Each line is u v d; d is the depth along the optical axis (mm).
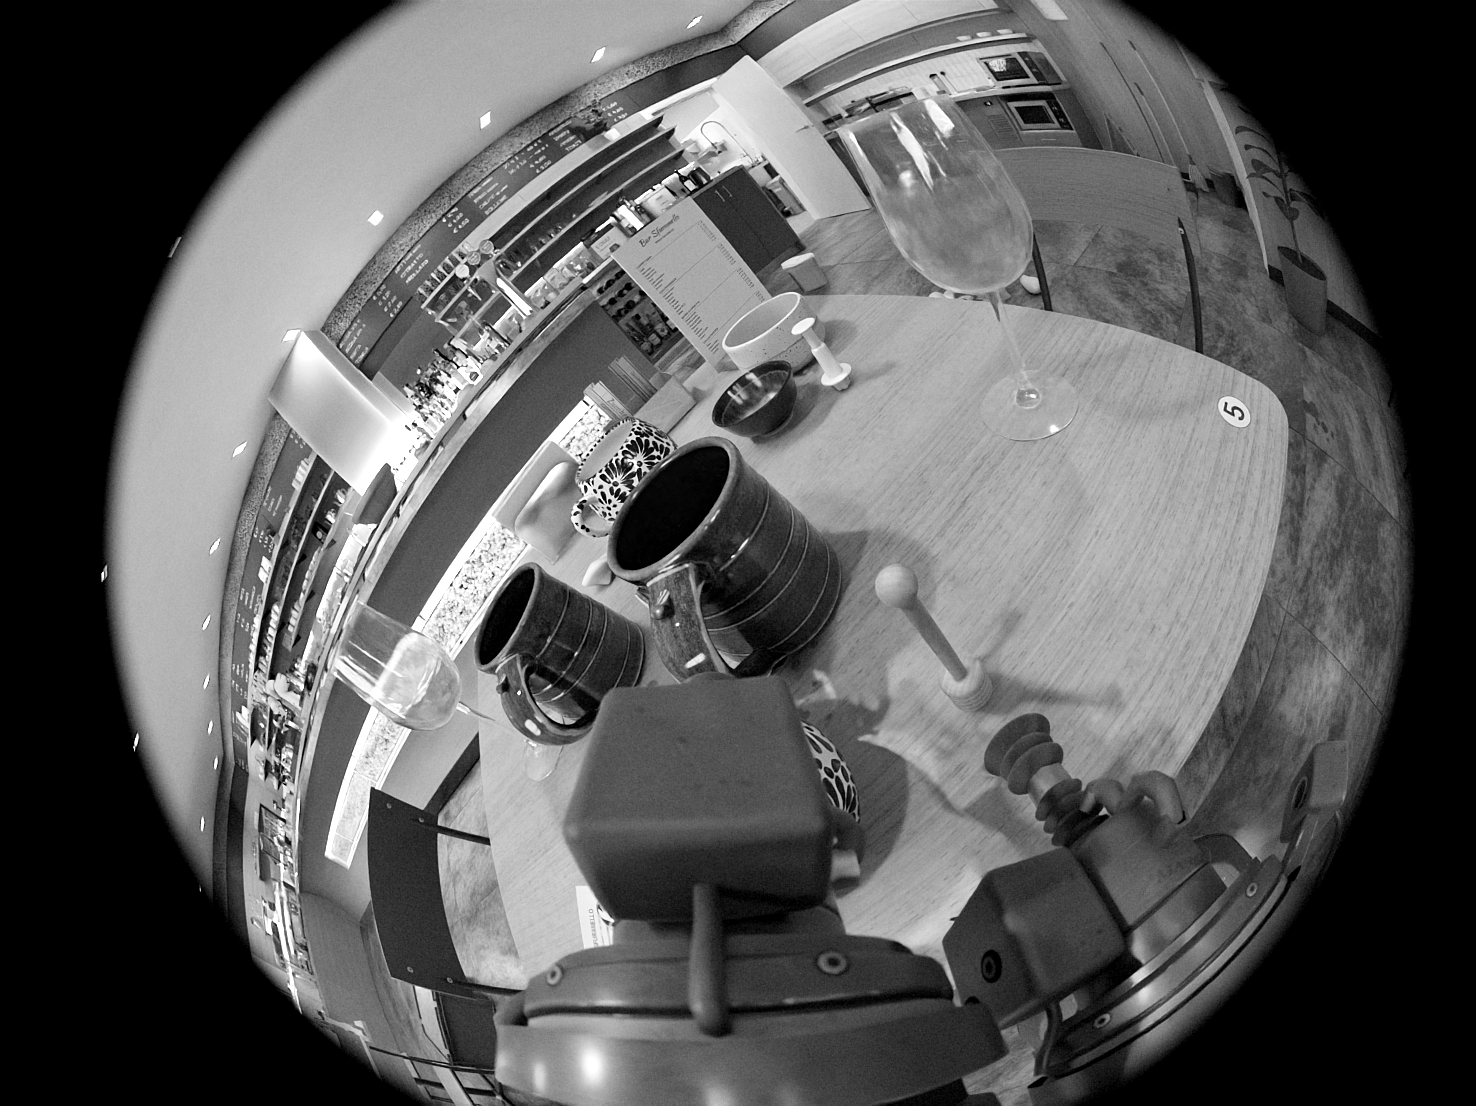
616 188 2992
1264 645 437
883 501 292
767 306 486
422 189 1921
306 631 2930
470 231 2560
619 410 538
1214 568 134
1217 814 350
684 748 57
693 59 2436
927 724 195
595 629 311
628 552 255
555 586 304
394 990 1003
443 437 1304
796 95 3090
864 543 282
